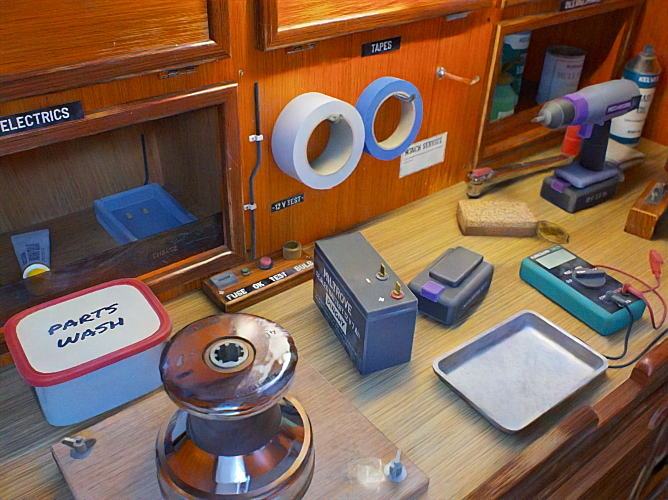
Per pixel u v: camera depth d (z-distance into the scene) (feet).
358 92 2.882
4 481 1.992
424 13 2.822
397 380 2.403
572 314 2.738
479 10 3.137
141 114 2.223
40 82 1.947
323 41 2.629
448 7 2.899
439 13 2.880
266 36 2.371
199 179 3.044
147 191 3.079
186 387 1.646
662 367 2.434
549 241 3.224
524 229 3.218
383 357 2.396
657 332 2.678
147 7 2.069
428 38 3.004
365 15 2.625
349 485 1.952
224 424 1.724
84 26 1.974
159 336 2.198
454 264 2.749
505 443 2.176
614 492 3.080
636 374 2.423
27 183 2.993
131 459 2.004
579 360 2.503
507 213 3.252
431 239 3.213
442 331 2.640
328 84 2.751
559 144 4.211
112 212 3.003
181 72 2.267
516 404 2.314
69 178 3.107
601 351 2.571
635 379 2.434
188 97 2.307
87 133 2.136
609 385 2.417
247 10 2.347
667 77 4.107
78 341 2.171
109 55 2.063
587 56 4.432
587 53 4.425
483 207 3.294
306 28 2.468
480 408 2.207
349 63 2.771
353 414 2.183
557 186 3.454
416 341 2.585
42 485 1.985
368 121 2.832
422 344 2.571
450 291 2.645
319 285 2.650
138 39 2.098
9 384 2.324
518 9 3.322
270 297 2.779
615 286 2.736
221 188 2.686
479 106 3.485
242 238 2.785
